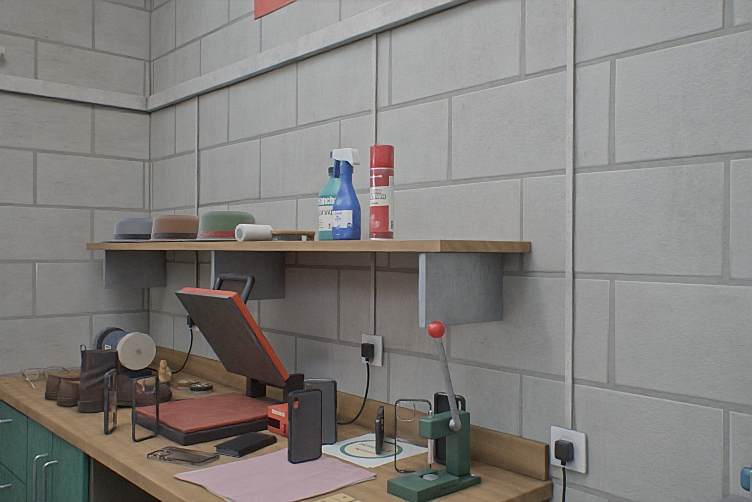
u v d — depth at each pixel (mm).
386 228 1536
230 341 2018
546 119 1526
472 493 1424
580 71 1463
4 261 2711
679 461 1301
